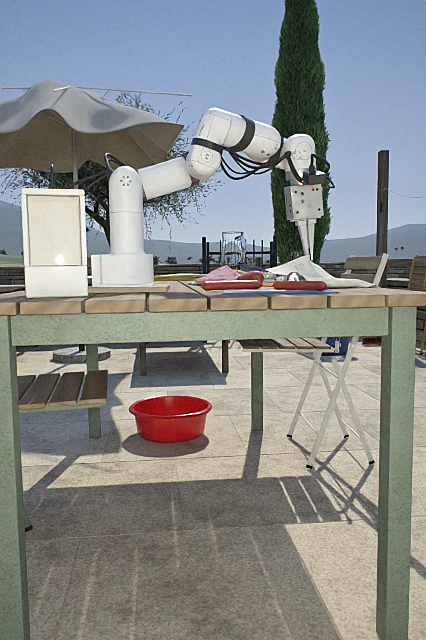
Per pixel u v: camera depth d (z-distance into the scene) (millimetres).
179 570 1407
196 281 1573
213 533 1599
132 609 1249
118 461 2201
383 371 1093
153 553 1492
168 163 1385
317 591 1312
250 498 1835
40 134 4964
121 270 1234
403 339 1053
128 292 1205
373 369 4037
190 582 1353
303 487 1919
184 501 1818
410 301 1010
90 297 1091
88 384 1413
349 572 1387
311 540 1550
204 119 1265
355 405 3020
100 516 1717
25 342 992
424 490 1880
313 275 1353
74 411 2974
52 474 2072
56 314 992
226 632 1167
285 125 12494
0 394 983
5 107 3987
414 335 1054
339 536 1571
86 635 1163
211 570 1405
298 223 1358
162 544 1539
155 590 1321
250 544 1533
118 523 1669
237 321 1029
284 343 2121
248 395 3285
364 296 1000
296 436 2489
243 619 1209
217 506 1777
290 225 12740
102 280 1235
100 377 1497
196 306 969
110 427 2675
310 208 1343
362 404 3039
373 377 3754
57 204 1055
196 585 1340
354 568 1405
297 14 12308
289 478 2002
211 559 1457
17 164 5311
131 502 1816
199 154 1259
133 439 2478
